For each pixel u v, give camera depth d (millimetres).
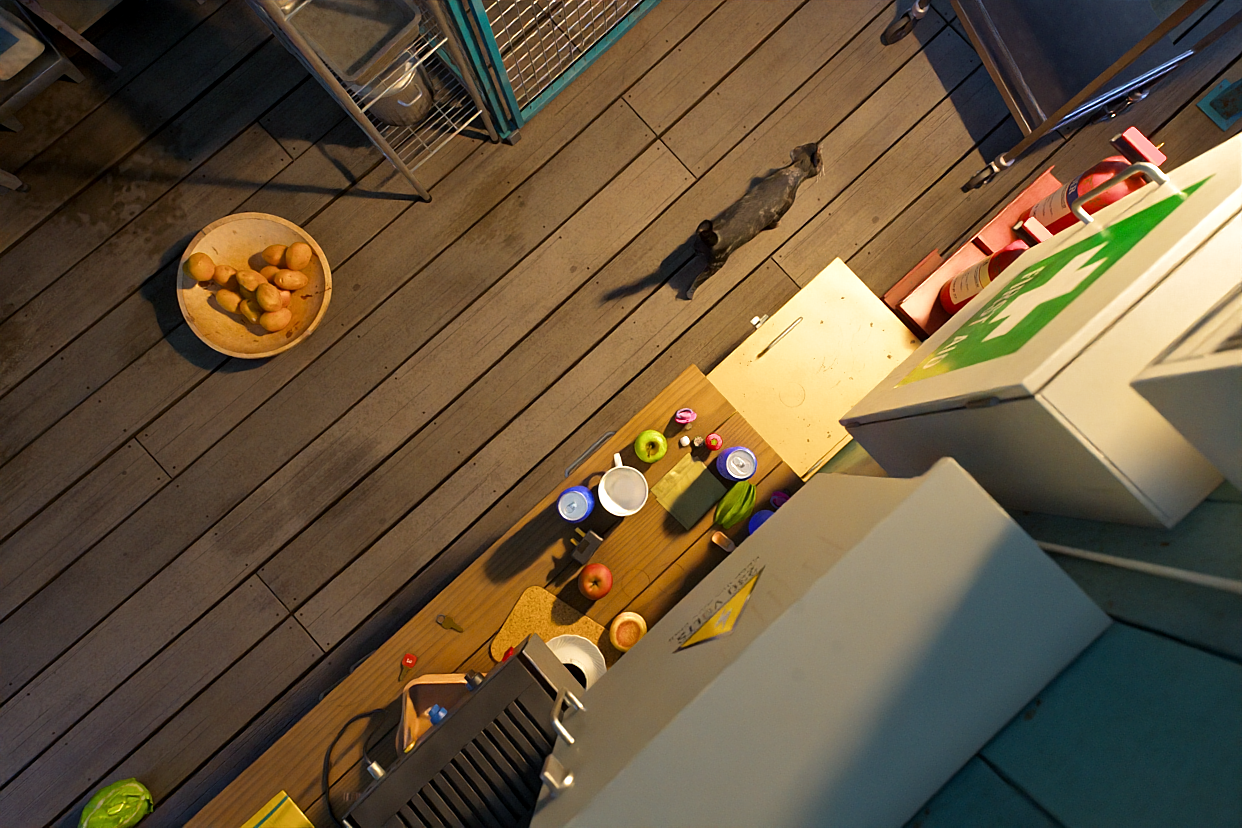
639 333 2201
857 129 2259
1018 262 1033
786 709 499
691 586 1286
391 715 1267
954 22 2287
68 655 2118
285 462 2169
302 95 2270
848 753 497
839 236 2229
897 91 2270
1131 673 459
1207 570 484
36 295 2217
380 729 1265
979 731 498
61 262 2221
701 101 2271
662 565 1289
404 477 2161
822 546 617
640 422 1313
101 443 2172
